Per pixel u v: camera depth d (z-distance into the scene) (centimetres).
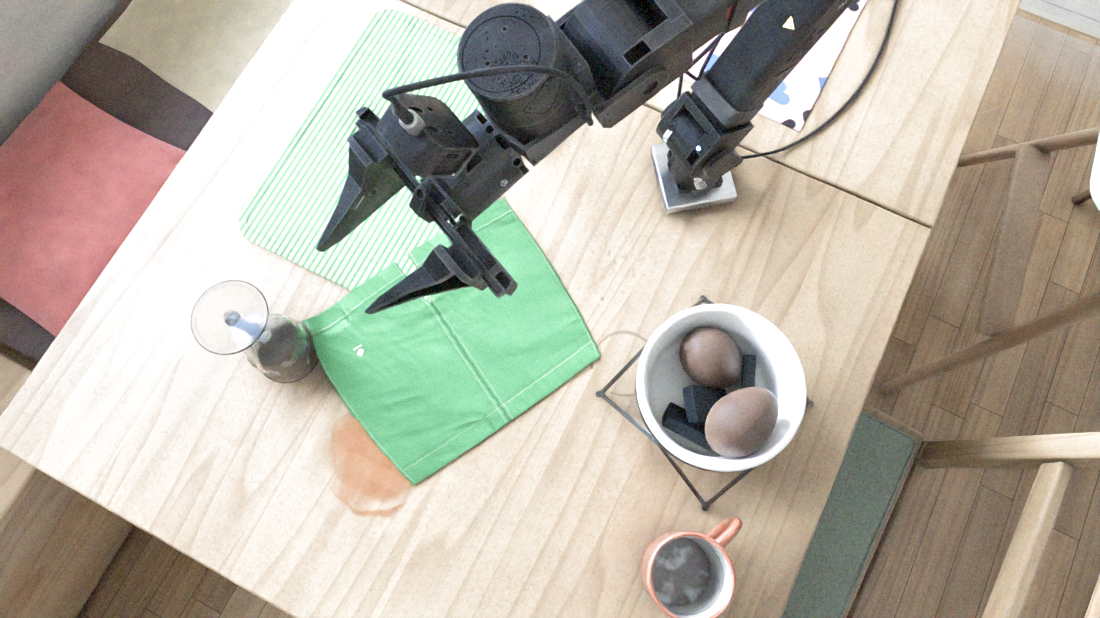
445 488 77.4
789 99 89.4
